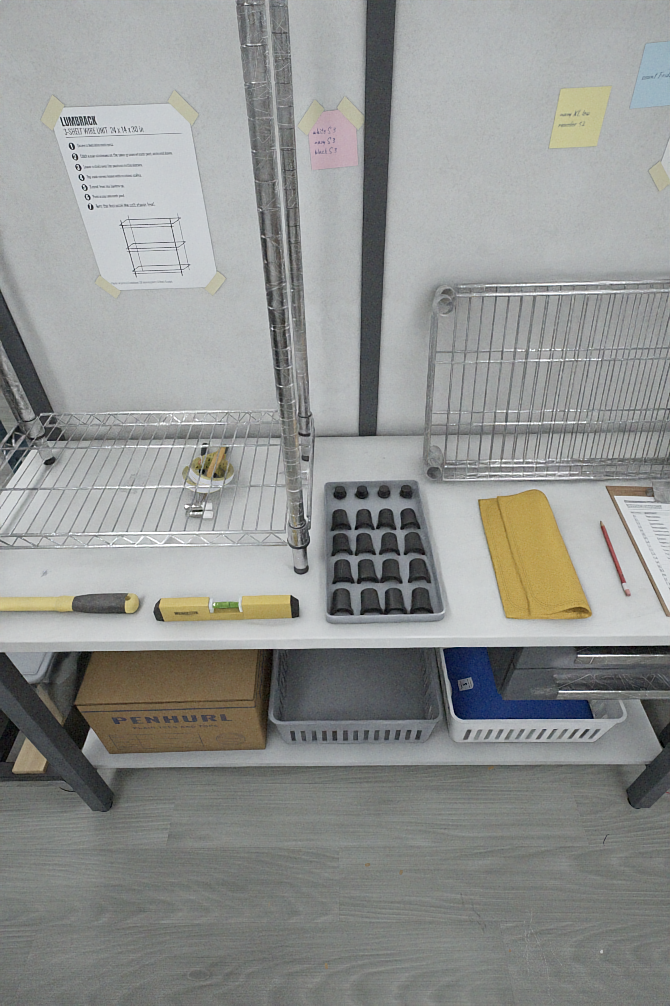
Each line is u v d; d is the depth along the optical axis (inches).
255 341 43.07
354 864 53.19
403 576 36.41
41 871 53.31
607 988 46.31
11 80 32.08
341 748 53.74
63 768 49.05
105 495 43.32
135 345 43.31
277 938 49.10
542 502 39.79
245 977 47.20
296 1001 46.01
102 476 45.12
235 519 40.98
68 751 48.22
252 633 33.41
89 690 47.82
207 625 33.91
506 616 33.80
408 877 52.32
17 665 52.64
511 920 49.77
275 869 53.00
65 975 47.57
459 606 34.63
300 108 32.93
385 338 42.90
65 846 54.85
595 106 32.88
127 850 54.46
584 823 55.51
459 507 41.51
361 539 38.27
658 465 44.84
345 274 39.55
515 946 48.41
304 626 33.72
